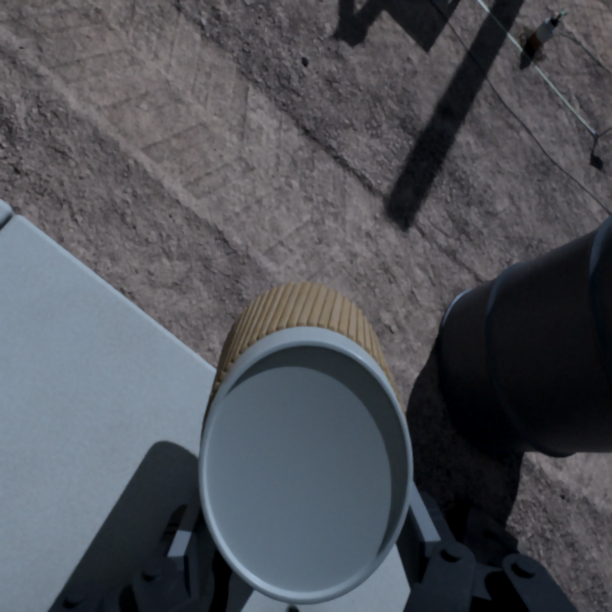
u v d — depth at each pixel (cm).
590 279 87.7
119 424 25.6
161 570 11.4
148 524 25.0
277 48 132.8
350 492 13.3
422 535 12.7
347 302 22.0
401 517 13.2
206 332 103.0
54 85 101.3
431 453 122.1
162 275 101.7
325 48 141.5
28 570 22.3
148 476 25.6
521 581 10.8
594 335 85.4
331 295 21.2
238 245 111.8
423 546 12.5
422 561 12.5
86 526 23.7
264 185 119.3
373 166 138.3
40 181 95.2
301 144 128.1
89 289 26.6
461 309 128.9
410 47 160.1
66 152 98.9
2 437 23.1
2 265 25.0
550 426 101.9
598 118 206.8
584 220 182.1
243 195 115.8
